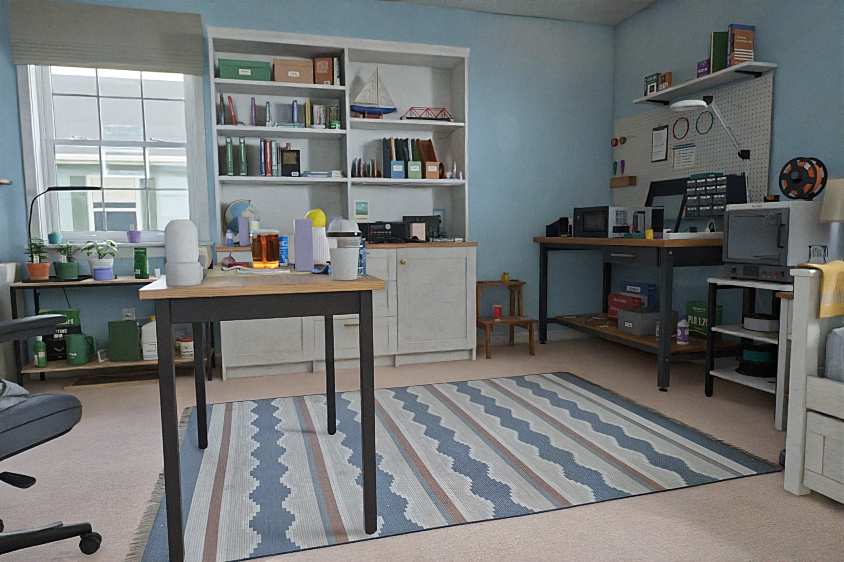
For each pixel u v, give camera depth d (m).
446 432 2.499
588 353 4.049
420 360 3.814
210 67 3.367
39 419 1.373
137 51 3.479
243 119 3.705
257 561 1.549
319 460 2.210
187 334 3.644
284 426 2.598
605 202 4.546
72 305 3.545
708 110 3.527
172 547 1.511
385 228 3.749
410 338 3.723
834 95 2.791
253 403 2.950
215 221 3.736
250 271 1.950
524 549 1.592
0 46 3.320
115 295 3.608
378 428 2.558
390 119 3.975
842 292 1.838
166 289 1.423
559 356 3.966
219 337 3.808
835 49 2.778
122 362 3.316
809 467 1.851
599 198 4.528
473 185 4.219
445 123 3.806
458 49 3.756
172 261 1.471
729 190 3.232
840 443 1.755
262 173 3.548
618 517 1.761
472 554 1.570
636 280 4.292
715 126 3.479
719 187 3.276
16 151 3.389
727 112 3.388
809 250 2.594
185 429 2.579
